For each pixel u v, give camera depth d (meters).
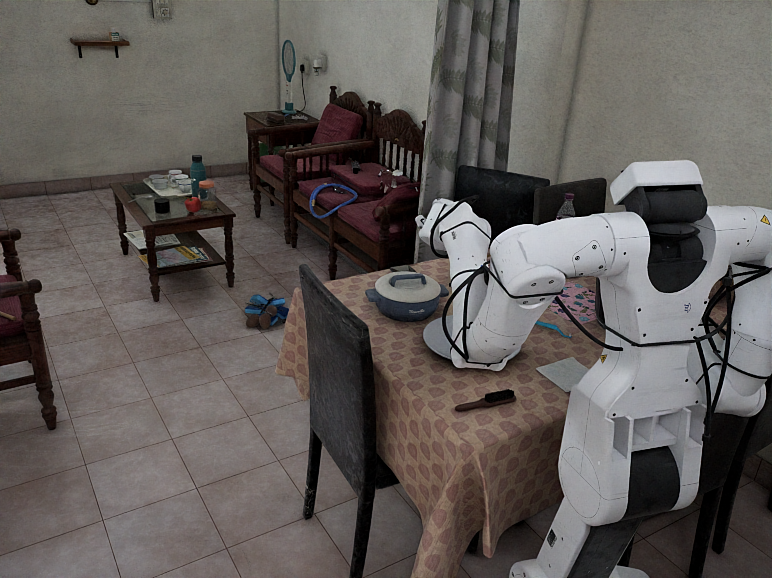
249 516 2.284
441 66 2.879
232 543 2.178
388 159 4.397
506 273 1.069
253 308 3.479
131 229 4.518
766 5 2.250
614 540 1.353
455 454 1.526
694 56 2.488
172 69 5.152
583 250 1.039
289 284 3.894
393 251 3.430
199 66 5.245
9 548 2.127
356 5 4.383
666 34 2.566
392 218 3.575
